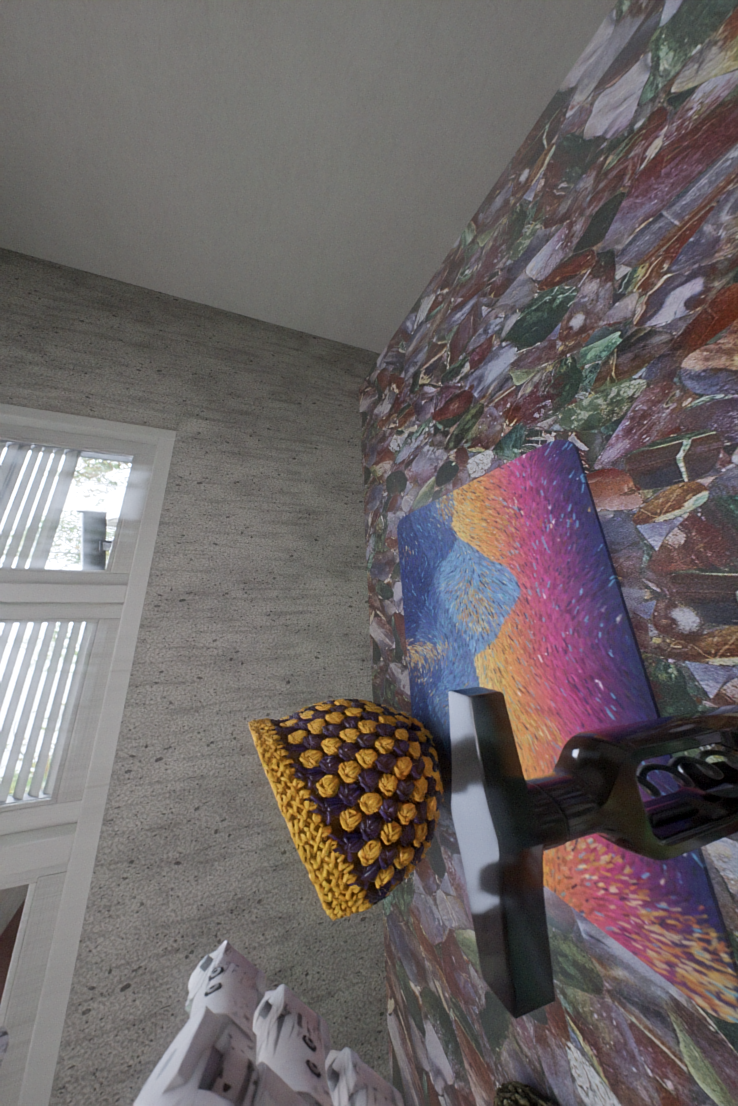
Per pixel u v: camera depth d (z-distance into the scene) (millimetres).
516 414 308
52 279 843
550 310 287
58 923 516
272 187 723
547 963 75
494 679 294
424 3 512
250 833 578
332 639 749
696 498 186
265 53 554
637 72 241
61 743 645
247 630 696
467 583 337
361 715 329
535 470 279
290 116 623
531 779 96
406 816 263
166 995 481
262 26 529
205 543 732
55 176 700
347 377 1073
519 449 300
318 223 789
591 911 207
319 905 574
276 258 863
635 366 221
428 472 428
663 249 214
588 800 90
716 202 192
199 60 560
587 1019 205
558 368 274
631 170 238
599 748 102
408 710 411
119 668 657
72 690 681
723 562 173
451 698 97
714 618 174
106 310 863
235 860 559
